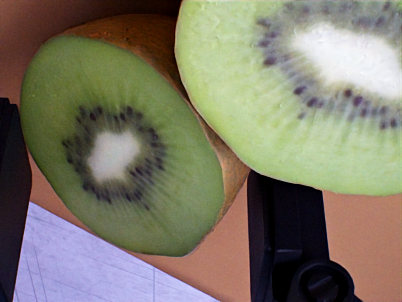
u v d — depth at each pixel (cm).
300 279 14.6
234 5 11.7
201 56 12.2
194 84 12.5
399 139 12.9
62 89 15.7
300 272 14.4
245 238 22.8
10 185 16.6
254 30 12.0
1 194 15.7
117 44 13.9
